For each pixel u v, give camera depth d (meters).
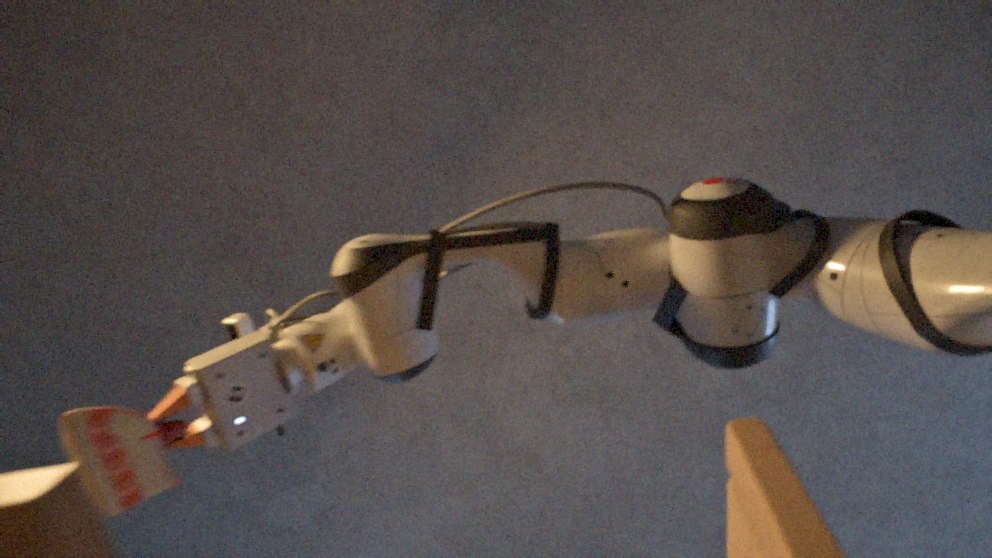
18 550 0.217
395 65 1.937
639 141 2.011
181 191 2.064
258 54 1.927
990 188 2.059
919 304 0.463
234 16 1.893
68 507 0.225
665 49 1.922
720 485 2.434
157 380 2.289
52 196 2.070
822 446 2.377
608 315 0.670
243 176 2.048
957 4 1.880
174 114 1.985
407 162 2.033
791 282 0.565
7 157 2.029
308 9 1.886
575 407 2.323
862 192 2.063
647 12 1.888
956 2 1.878
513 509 2.471
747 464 0.320
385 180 2.052
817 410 2.327
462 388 2.298
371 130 2.000
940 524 2.493
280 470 2.413
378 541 2.521
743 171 2.041
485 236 0.654
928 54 1.926
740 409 2.325
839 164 2.034
